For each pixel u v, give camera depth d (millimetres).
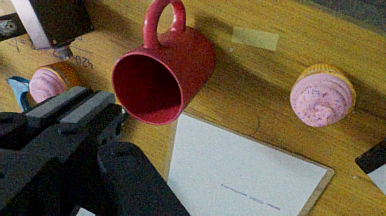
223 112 378
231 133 387
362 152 336
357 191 367
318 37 289
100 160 74
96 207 80
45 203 64
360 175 353
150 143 460
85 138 83
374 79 290
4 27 357
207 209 489
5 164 58
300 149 365
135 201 62
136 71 323
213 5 310
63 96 110
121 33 371
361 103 307
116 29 370
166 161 464
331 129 335
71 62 430
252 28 308
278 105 344
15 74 492
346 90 271
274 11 291
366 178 352
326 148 351
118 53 389
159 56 257
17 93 492
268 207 434
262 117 360
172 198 65
